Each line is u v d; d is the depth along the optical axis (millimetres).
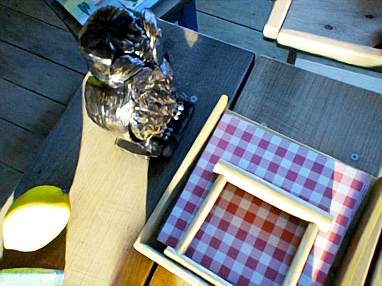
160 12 902
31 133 1346
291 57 995
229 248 382
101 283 412
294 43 480
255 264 375
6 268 429
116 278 412
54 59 1435
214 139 423
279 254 376
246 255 378
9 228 390
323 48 468
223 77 479
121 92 335
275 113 455
